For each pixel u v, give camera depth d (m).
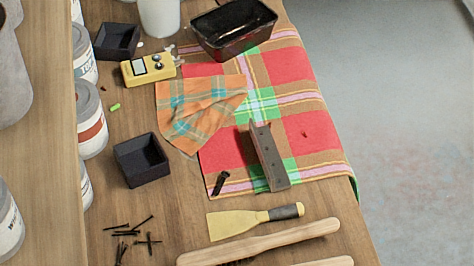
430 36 3.032
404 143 2.611
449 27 3.079
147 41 1.629
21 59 0.840
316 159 1.405
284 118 1.480
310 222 1.307
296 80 1.553
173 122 1.444
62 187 0.787
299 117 1.482
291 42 1.640
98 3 1.717
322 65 2.879
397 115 2.707
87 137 1.346
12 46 0.806
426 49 2.973
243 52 1.608
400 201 2.427
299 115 1.486
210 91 1.508
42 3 1.011
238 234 1.281
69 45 0.952
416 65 2.903
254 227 1.293
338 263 1.201
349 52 2.940
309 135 1.450
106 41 1.614
